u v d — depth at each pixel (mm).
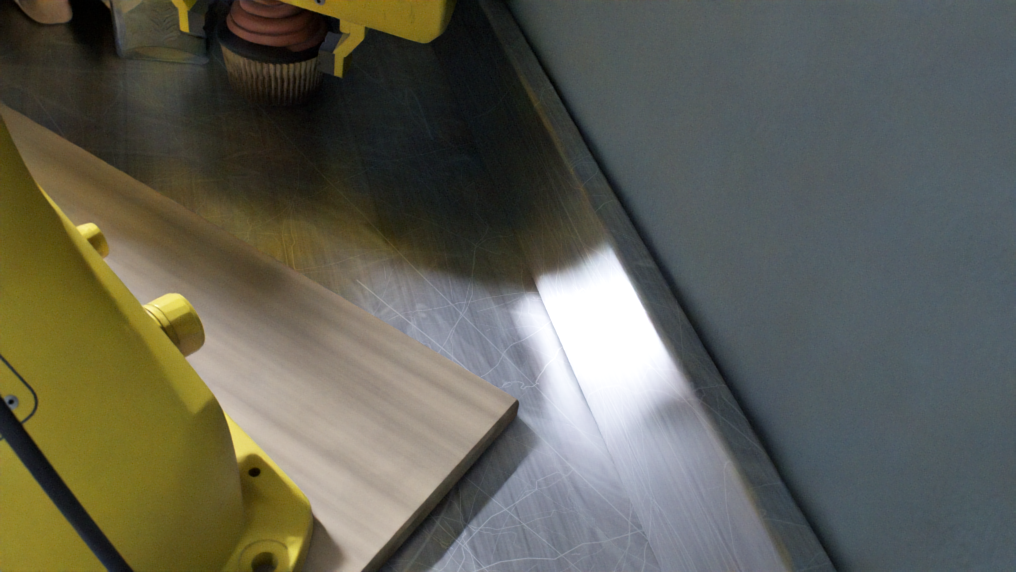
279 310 443
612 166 443
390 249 502
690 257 380
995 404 241
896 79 265
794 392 321
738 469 321
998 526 244
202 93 585
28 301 289
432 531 380
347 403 408
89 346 296
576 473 411
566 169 442
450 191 547
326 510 368
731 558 327
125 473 289
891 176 270
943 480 260
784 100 314
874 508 287
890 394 277
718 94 352
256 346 425
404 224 519
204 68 605
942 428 259
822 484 310
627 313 390
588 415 436
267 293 450
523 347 462
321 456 386
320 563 352
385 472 385
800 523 307
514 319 476
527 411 432
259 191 523
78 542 276
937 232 255
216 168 533
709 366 354
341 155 558
